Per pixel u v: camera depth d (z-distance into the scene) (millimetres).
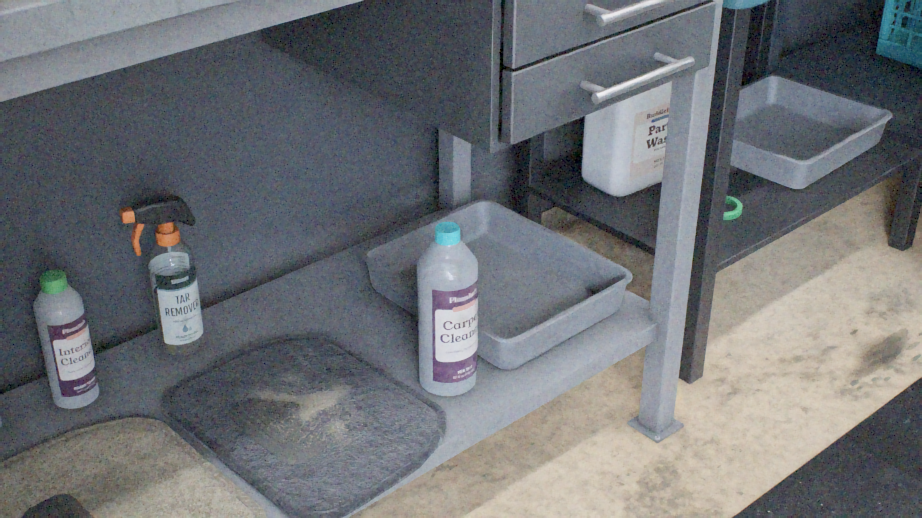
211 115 1779
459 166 2054
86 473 1498
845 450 1852
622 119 2015
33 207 1644
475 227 2002
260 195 1900
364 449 1537
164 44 1045
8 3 905
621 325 1791
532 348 1698
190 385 1651
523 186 2147
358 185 2032
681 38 1494
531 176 2127
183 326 1698
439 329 1586
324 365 1689
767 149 2122
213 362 1712
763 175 2152
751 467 1825
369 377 1667
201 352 1732
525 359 1699
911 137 2263
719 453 1852
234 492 1470
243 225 1900
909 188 2304
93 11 937
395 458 1523
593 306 1759
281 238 1964
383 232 2116
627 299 1851
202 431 1569
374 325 1791
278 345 1731
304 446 1539
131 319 1827
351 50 1508
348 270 1922
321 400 1622
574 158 2227
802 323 2153
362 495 1466
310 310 1825
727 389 1989
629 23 1415
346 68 1530
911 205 2313
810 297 2225
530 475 1810
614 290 1767
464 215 1976
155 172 1753
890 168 2193
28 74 973
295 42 1600
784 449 1861
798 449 1861
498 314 1810
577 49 1375
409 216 2144
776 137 2296
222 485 1483
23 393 1651
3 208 1615
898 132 2414
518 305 1831
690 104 1603
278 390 1641
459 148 2037
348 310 1825
